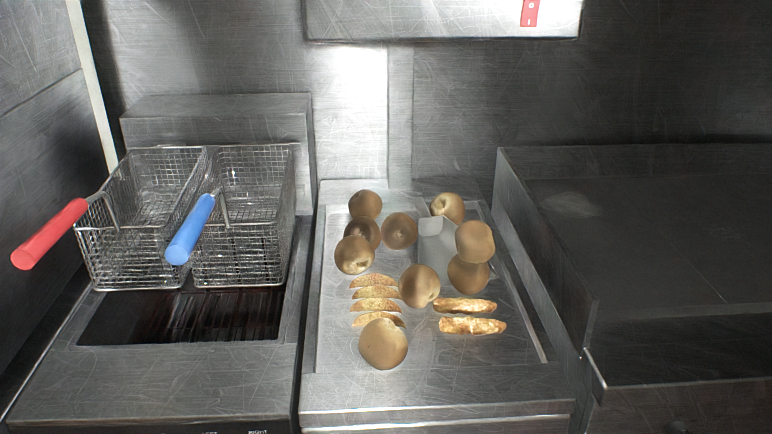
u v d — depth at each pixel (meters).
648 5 1.319
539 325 0.960
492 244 1.012
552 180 1.465
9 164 0.952
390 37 0.664
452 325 0.971
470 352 0.937
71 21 1.273
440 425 0.824
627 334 0.970
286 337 0.935
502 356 0.928
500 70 1.378
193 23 1.284
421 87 1.389
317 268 1.114
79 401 0.810
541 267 1.115
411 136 1.354
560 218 1.286
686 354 0.896
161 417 0.787
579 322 0.927
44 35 1.071
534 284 1.162
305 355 0.897
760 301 1.009
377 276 1.095
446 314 1.025
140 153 1.212
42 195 1.054
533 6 0.647
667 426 0.910
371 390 0.832
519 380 0.848
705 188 1.422
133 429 0.794
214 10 1.273
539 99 1.420
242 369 0.870
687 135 1.491
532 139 1.473
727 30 1.357
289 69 1.349
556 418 0.832
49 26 1.089
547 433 0.846
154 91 1.356
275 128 1.231
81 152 1.214
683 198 1.373
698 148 1.453
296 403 0.873
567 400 0.814
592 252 1.158
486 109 1.426
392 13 0.650
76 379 0.849
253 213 1.315
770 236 1.211
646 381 0.845
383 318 0.900
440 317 1.017
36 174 1.035
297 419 0.879
